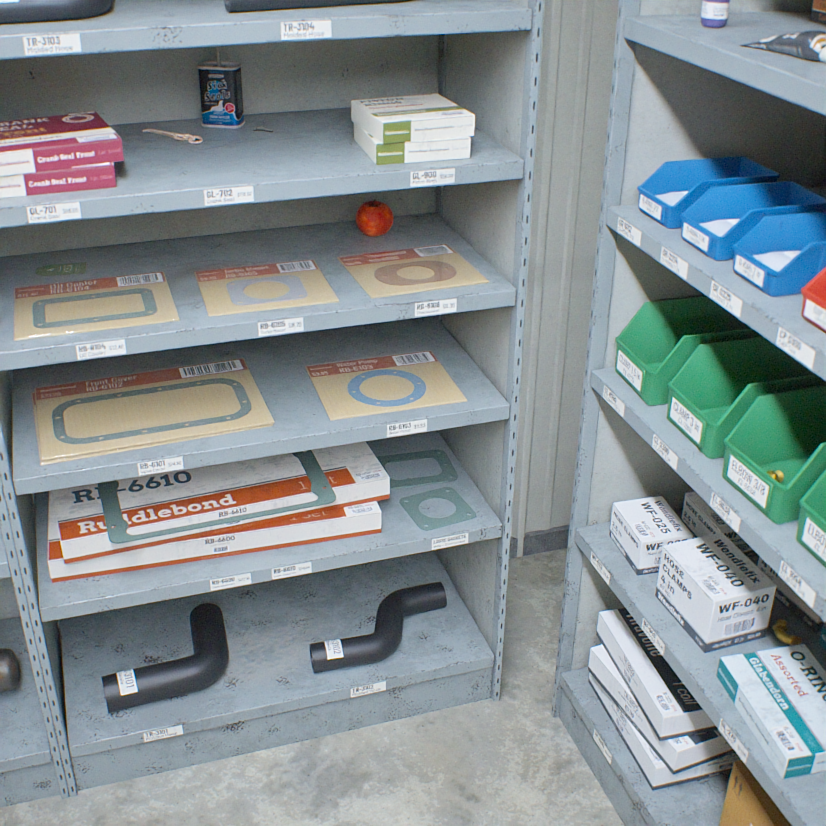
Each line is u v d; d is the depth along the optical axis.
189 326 1.754
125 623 2.387
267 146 1.849
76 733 2.099
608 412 1.989
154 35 1.520
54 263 1.991
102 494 2.038
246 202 1.677
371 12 1.628
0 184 1.587
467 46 1.978
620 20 1.634
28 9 1.519
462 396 2.033
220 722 2.159
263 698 2.191
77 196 1.606
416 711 2.328
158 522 1.966
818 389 1.603
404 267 1.978
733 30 1.537
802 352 1.338
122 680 2.130
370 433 1.948
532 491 2.767
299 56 2.031
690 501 2.044
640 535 1.936
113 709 2.128
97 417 1.938
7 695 2.186
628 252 1.839
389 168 1.741
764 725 1.581
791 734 1.563
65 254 2.032
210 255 2.031
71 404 1.975
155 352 2.191
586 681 2.243
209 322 1.768
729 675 1.680
